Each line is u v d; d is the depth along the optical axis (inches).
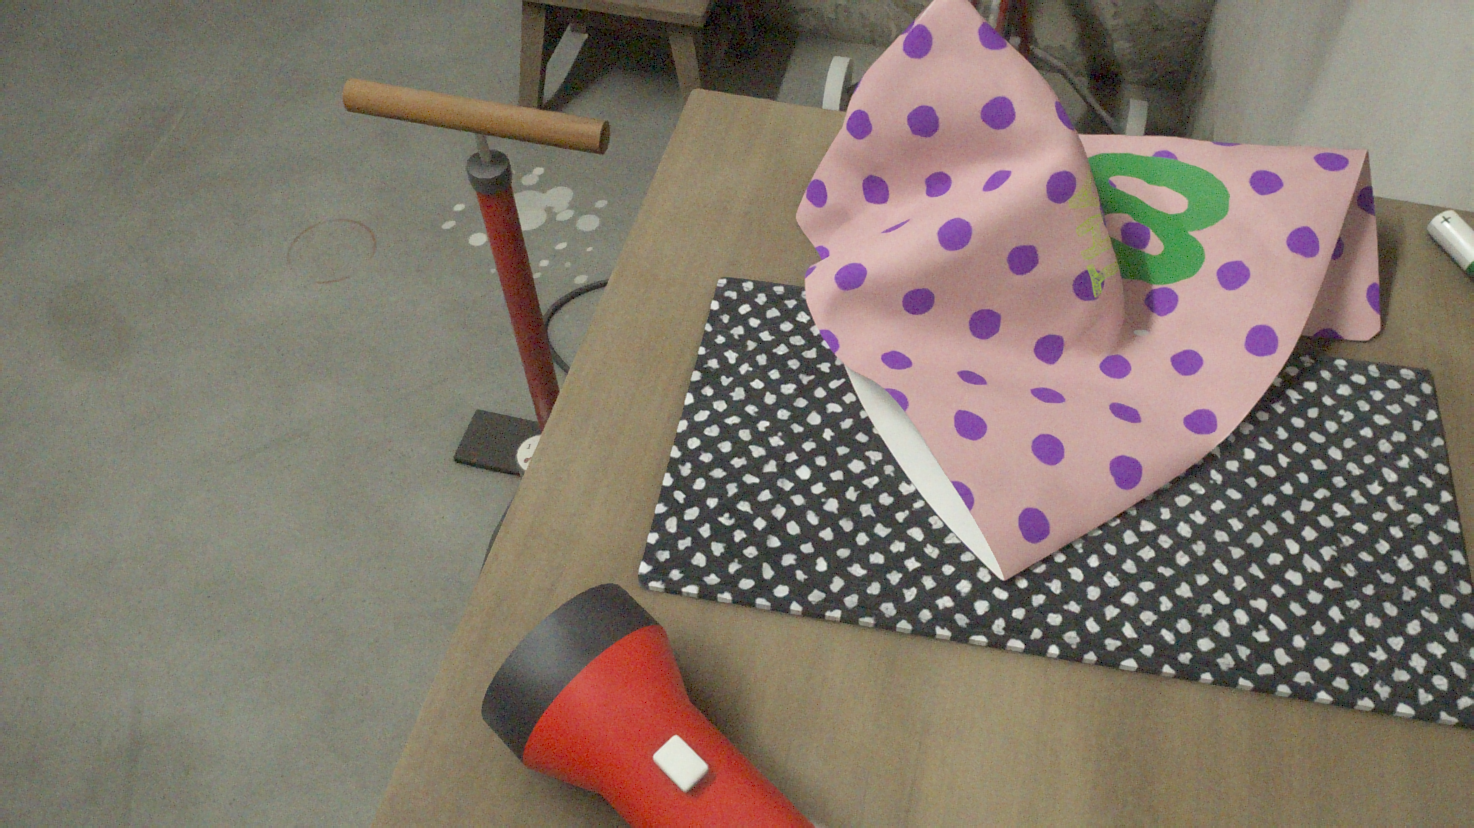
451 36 77.66
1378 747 16.96
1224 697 17.43
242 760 49.39
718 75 74.86
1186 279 21.27
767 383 20.77
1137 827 16.36
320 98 74.22
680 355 21.39
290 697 50.98
